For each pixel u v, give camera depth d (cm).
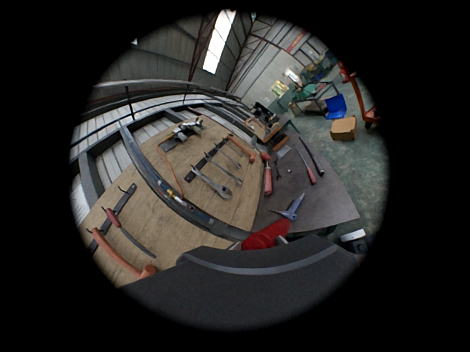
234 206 44.2
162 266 9.3
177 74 93.2
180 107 74.0
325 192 14.4
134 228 11.4
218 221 37.3
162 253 13.3
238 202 46.7
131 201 15.6
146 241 12.1
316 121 90.6
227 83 342.0
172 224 23.7
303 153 36.1
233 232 46.2
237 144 68.2
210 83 247.2
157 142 36.0
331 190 12.0
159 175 32.0
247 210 46.8
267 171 60.0
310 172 24.6
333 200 9.9
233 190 49.2
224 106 161.5
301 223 17.9
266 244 6.7
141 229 13.5
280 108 355.2
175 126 49.6
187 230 25.9
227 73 251.0
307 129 121.4
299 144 43.1
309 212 17.4
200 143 54.1
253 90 335.5
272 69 161.1
